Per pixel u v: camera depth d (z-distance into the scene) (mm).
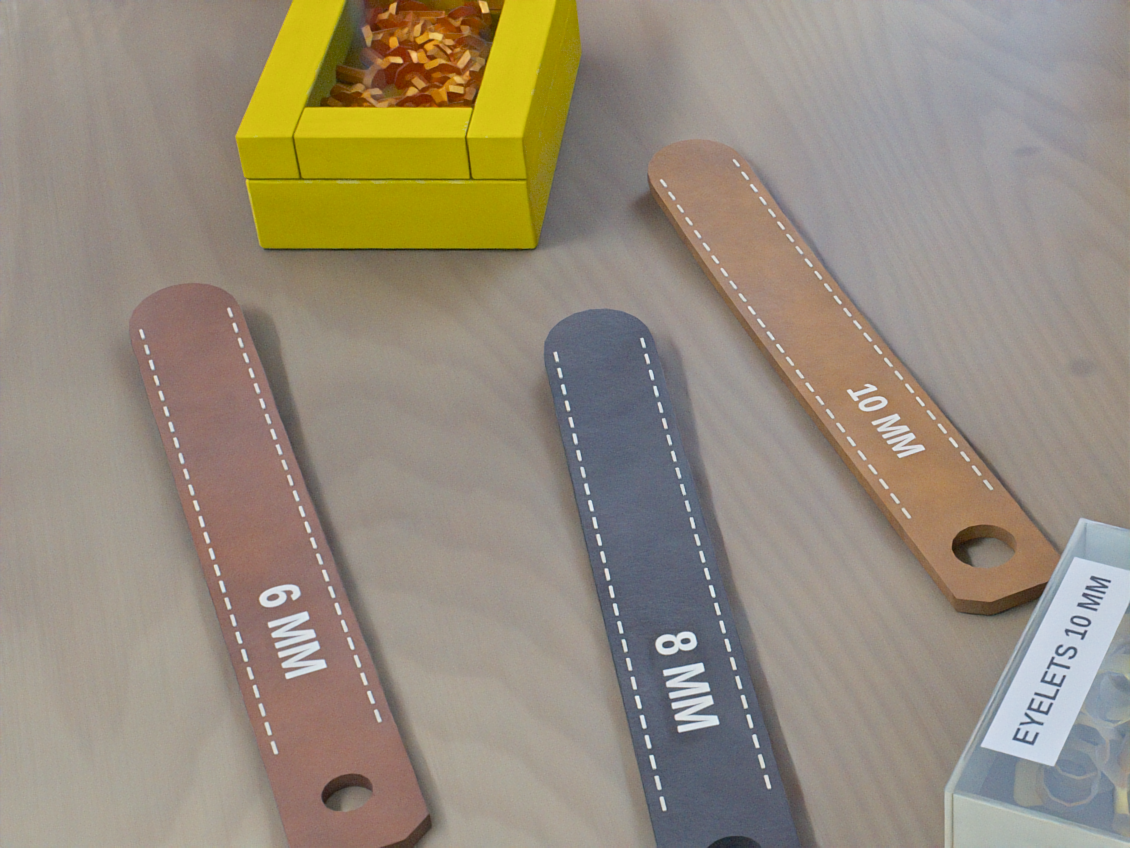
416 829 427
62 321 546
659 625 468
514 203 561
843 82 631
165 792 437
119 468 507
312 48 578
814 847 430
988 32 653
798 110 620
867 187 593
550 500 501
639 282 561
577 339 531
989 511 494
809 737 450
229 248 569
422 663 464
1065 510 501
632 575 479
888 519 497
